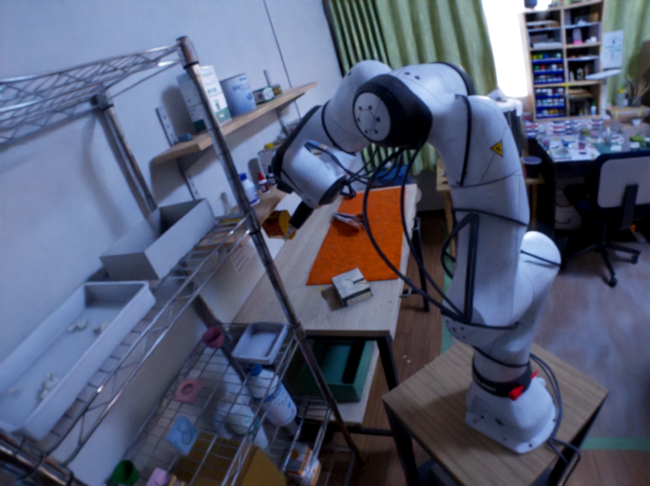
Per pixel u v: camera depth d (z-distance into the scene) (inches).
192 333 35.57
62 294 22.28
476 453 24.23
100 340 15.47
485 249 18.34
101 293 21.30
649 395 42.40
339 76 88.82
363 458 51.17
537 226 83.64
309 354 35.83
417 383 31.90
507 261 17.96
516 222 17.39
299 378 51.29
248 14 48.13
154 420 29.08
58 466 11.38
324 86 77.61
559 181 76.65
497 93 76.53
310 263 48.45
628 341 51.43
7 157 18.45
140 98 29.96
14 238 18.92
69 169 23.18
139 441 26.37
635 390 43.86
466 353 33.12
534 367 29.04
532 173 68.86
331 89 82.00
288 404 37.92
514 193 17.04
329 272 45.05
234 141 44.74
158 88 32.12
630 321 54.62
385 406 32.08
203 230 26.14
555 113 69.44
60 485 11.18
